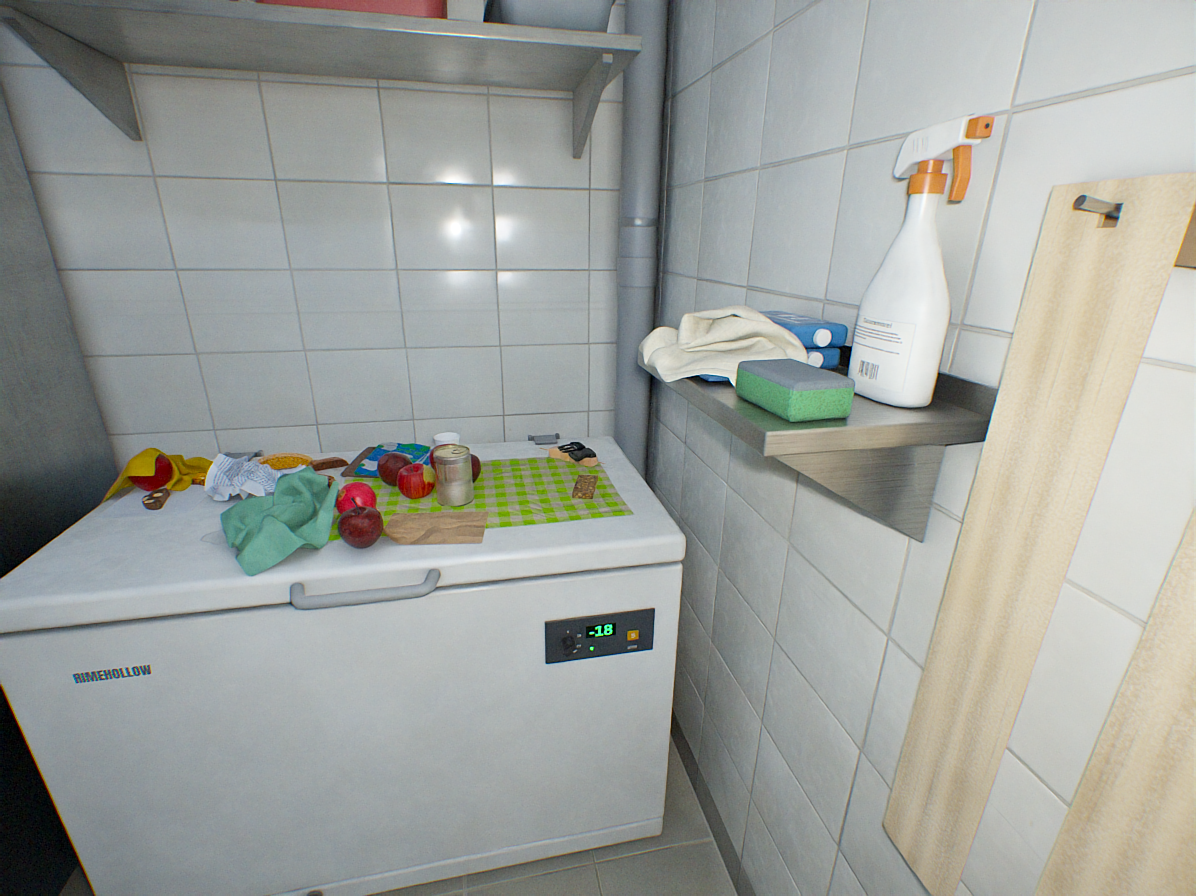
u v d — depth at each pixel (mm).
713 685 1351
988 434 515
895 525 659
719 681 1314
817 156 832
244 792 1083
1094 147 469
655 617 1143
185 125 1267
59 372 1280
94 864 1068
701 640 1409
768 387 574
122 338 1384
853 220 763
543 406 1666
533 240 1502
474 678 1103
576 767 1241
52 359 1261
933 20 616
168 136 1268
